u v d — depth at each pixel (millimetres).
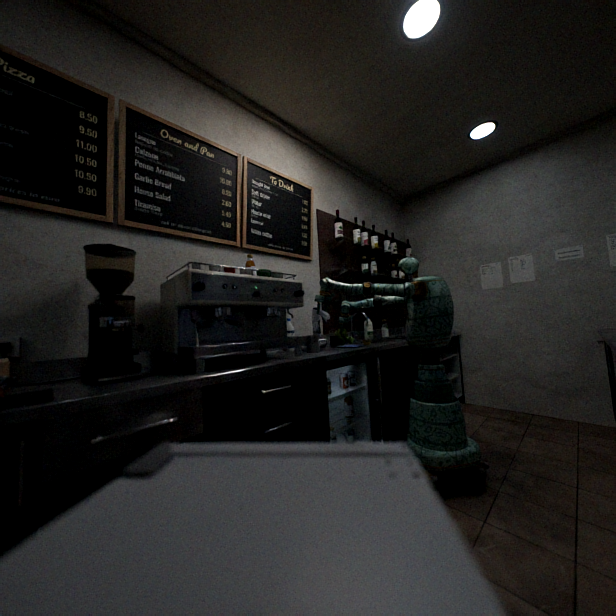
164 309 1384
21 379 1095
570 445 2057
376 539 265
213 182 1741
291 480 374
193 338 1295
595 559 1106
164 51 1607
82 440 789
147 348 1443
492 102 2180
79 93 1273
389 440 1963
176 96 1681
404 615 195
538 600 961
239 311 1483
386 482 358
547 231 2669
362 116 2252
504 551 1167
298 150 2421
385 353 2026
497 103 2193
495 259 2994
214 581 230
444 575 224
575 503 1435
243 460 439
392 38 1643
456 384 3245
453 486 1636
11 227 1132
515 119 2384
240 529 288
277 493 347
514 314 2861
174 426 965
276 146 2237
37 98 1176
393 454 437
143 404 905
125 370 1125
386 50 1714
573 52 1796
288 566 240
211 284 1197
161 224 1530
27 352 1132
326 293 1752
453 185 3332
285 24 1535
